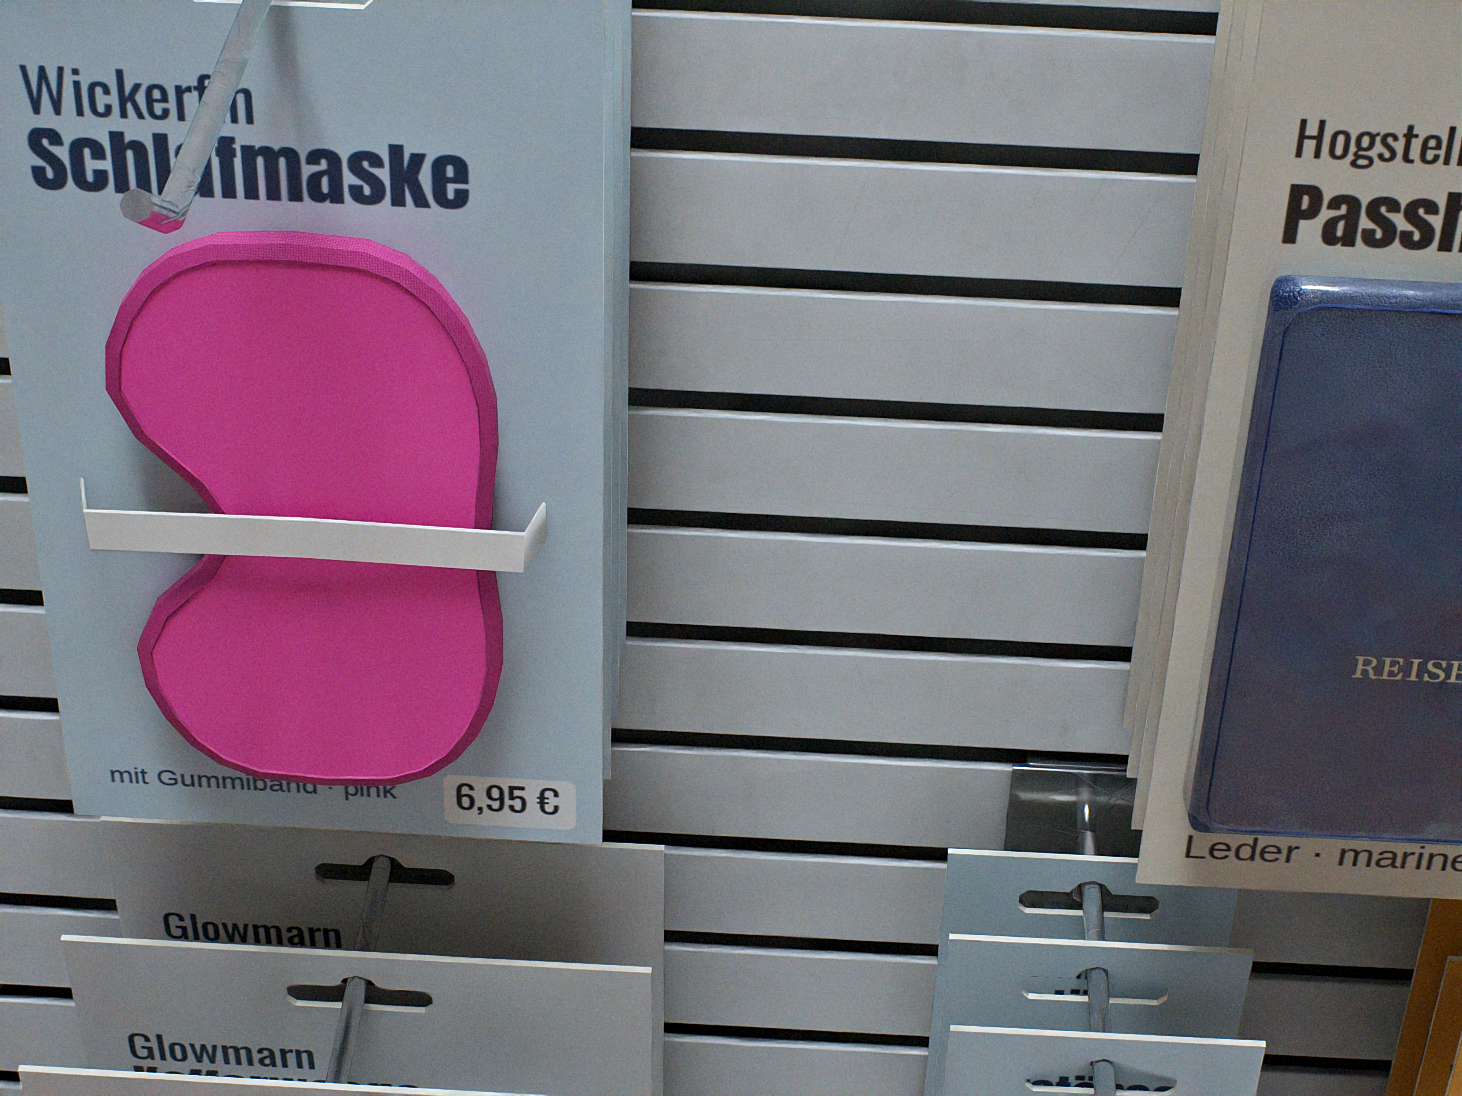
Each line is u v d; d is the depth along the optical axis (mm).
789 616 731
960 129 652
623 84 628
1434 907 734
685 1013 810
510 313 585
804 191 663
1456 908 734
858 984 801
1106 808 758
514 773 658
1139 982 765
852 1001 804
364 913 727
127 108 561
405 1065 732
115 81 558
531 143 561
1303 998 795
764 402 710
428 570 613
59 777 773
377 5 545
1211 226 610
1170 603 646
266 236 570
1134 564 717
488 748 654
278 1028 724
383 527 603
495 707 647
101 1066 739
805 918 788
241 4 520
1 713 763
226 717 641
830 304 680
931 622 730
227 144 565
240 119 561
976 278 687
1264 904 777
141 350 584
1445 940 741
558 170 564
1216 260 593
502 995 711
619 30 596
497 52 550
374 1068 733
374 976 708
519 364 592
